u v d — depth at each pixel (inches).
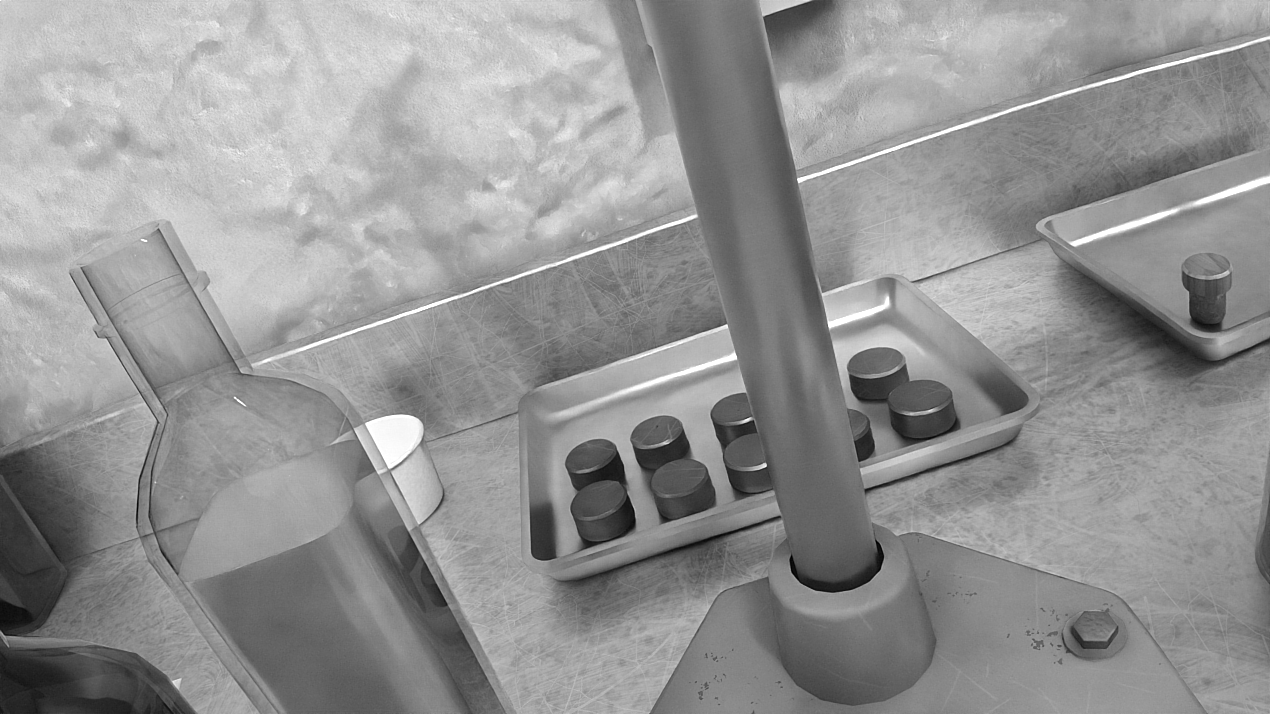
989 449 16.78
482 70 20.96
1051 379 18.17
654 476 18.24
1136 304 18.68
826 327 10.38
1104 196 23.00
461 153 21.79
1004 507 15.48
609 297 22.89
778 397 10.46
